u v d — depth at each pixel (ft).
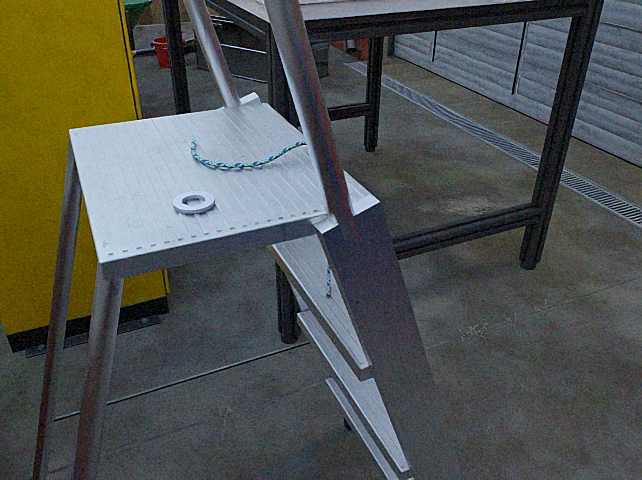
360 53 12.890
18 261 4.499
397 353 2.002
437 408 2.235
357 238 1.710
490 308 5.419
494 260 6.110
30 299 4.692
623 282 5.785
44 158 4.211
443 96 10.807
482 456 4.017
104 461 3.960
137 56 13.111
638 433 4.196
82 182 1.851
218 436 4.146
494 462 3.976
